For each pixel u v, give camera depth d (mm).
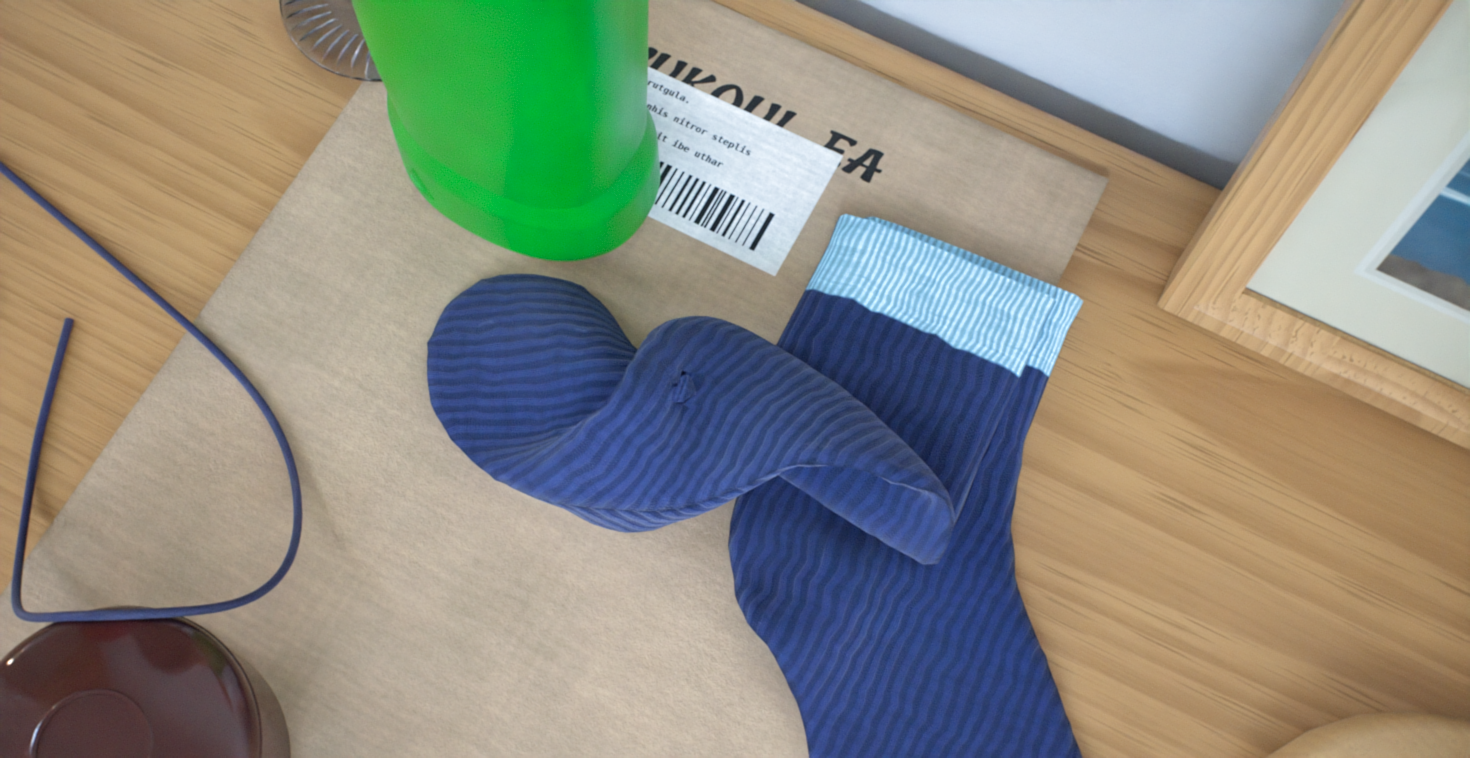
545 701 463
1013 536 486
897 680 464
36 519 483
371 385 497
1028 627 472
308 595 473
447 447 490
